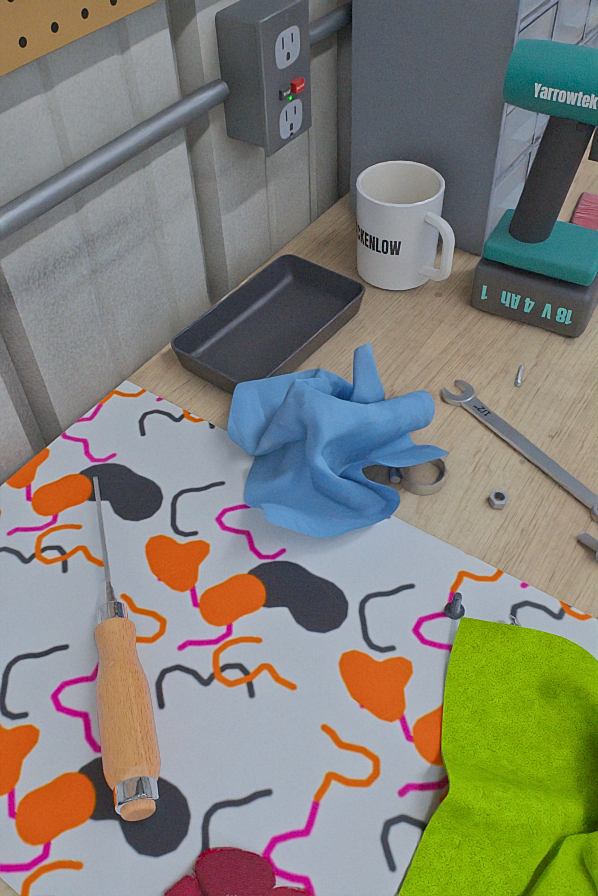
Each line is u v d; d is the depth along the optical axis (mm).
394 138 785
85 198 586
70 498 616
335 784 466
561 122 617
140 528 595
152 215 659
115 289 654
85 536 591
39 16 463
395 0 692
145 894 429
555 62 588
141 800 438
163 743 485
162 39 583
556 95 595
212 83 630
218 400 687
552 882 413
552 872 417
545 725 484
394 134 782
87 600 554
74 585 563
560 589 552
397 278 767
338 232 852
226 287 793
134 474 630
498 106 701
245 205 758
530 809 435
